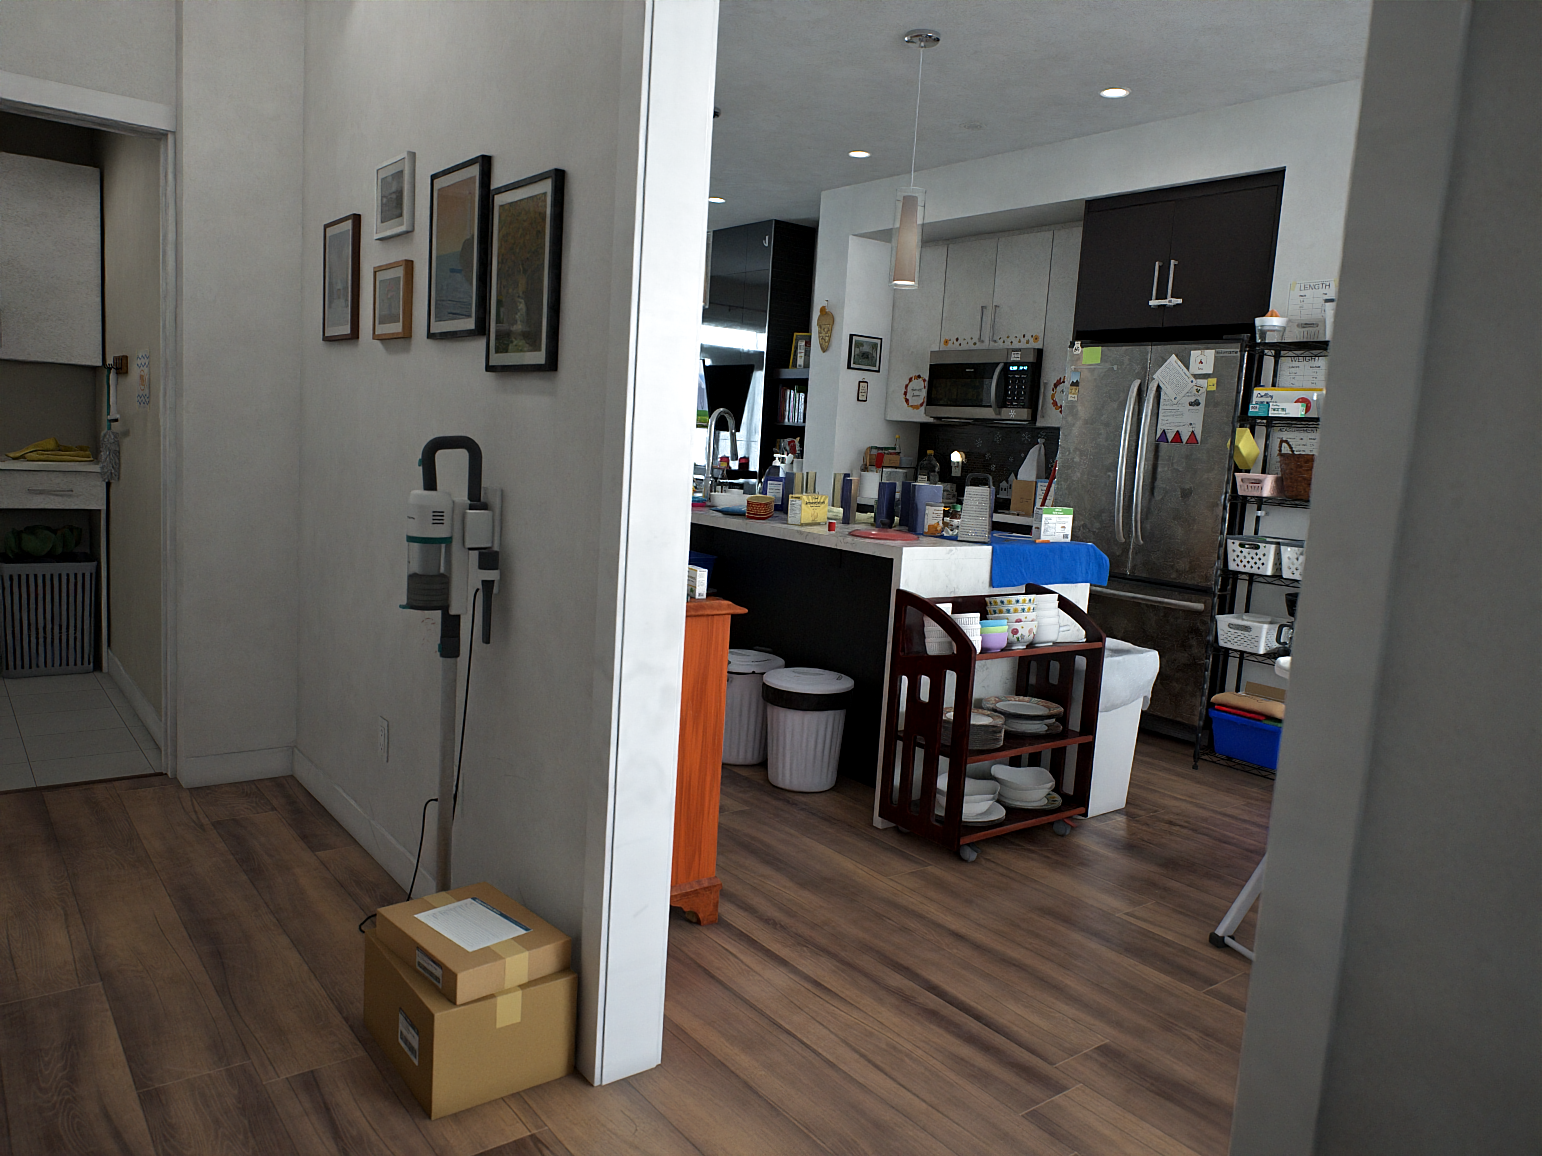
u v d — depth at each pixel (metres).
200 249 3.361
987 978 2.606
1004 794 3.600
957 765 3.246
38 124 4.881
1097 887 3.203
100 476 4.811
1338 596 0.966
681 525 2.020
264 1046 2.140
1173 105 4.672
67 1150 1.811
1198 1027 2.442
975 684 3.759
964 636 3.214
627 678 1.994
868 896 3.034
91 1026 2.170
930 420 6.571
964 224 6.009
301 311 3.552
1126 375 5.017
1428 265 0.903
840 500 4.919
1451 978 0.915
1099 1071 2.241
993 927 2.888
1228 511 4.651
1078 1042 2.347
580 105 2.055
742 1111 2.032
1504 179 0.870
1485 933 0.894
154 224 3.822
